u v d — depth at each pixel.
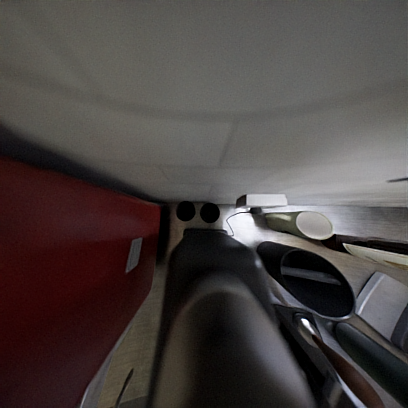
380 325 0.393
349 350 0.377
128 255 0.214
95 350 0.187
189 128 0.082
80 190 0.136
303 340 0.251
